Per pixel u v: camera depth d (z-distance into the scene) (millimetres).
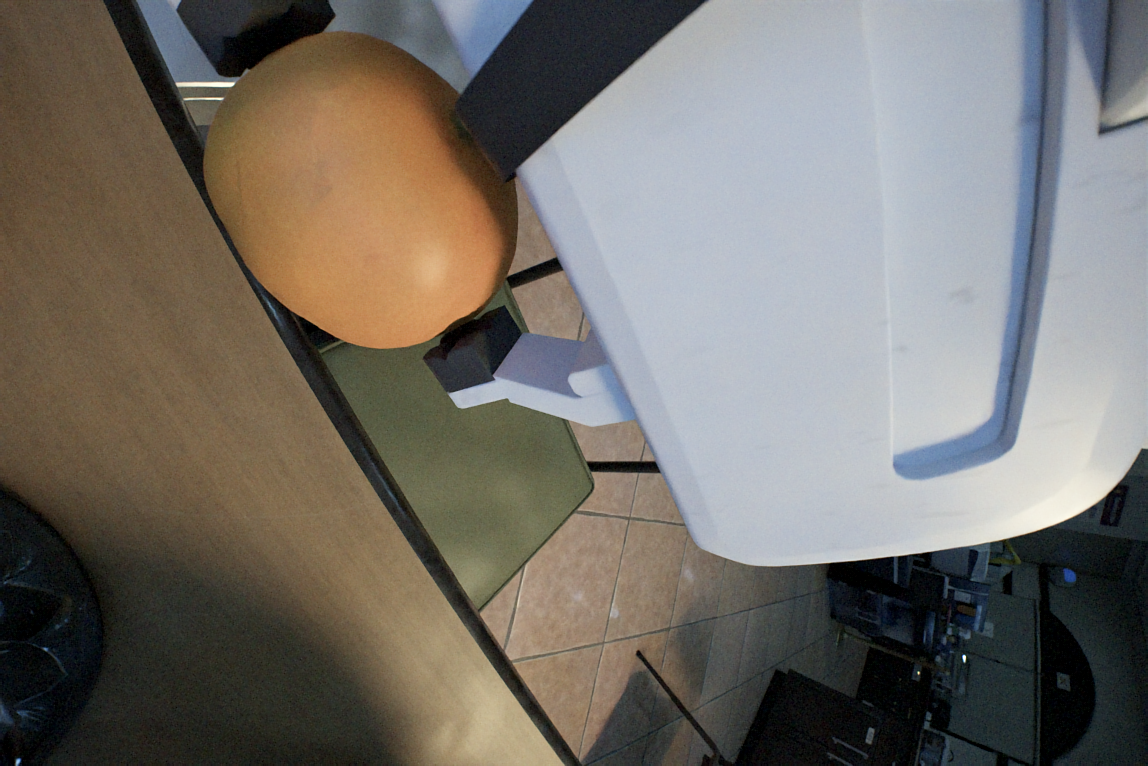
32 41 102
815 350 51
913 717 4436
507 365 86
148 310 129
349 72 53
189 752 135
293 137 52
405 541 195
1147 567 4477
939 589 2915
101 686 118
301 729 162
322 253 58
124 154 121
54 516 112
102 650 119
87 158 115
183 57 198
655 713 1614
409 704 196
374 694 184
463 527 488
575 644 1275
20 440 107
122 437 125
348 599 177
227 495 146
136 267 126
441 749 209
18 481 106
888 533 67
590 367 73
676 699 1305
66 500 114
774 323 50
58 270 112
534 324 1130
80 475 117
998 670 4870
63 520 114
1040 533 5608
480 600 508
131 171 123
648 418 67
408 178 58
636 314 55
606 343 60
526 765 250
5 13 96
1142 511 3124
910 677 4822
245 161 53
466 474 490
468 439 491
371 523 184
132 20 119
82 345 117
